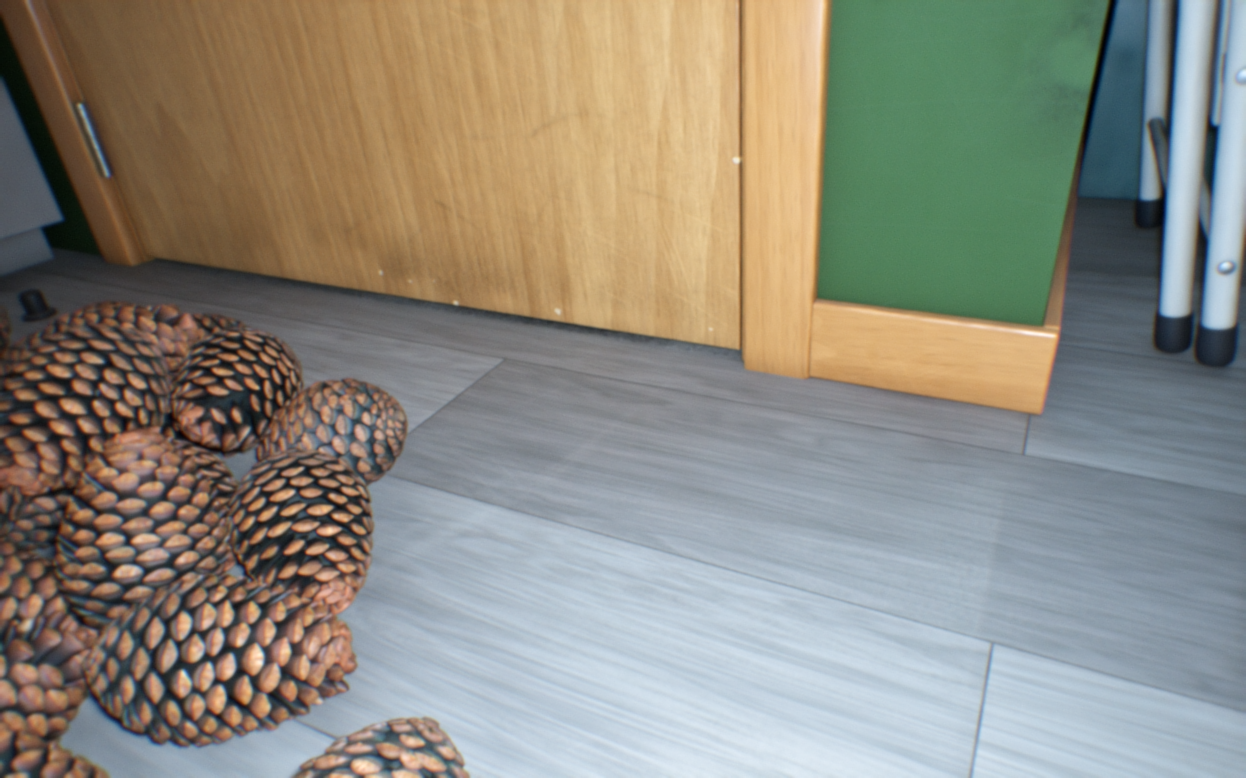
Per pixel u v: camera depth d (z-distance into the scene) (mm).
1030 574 476
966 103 550
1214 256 619
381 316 866
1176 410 616
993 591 466
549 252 769
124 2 858
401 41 728
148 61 885
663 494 565
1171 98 902
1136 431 595
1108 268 856
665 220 697
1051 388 654
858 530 519
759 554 506
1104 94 993
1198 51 582
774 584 482
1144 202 931
